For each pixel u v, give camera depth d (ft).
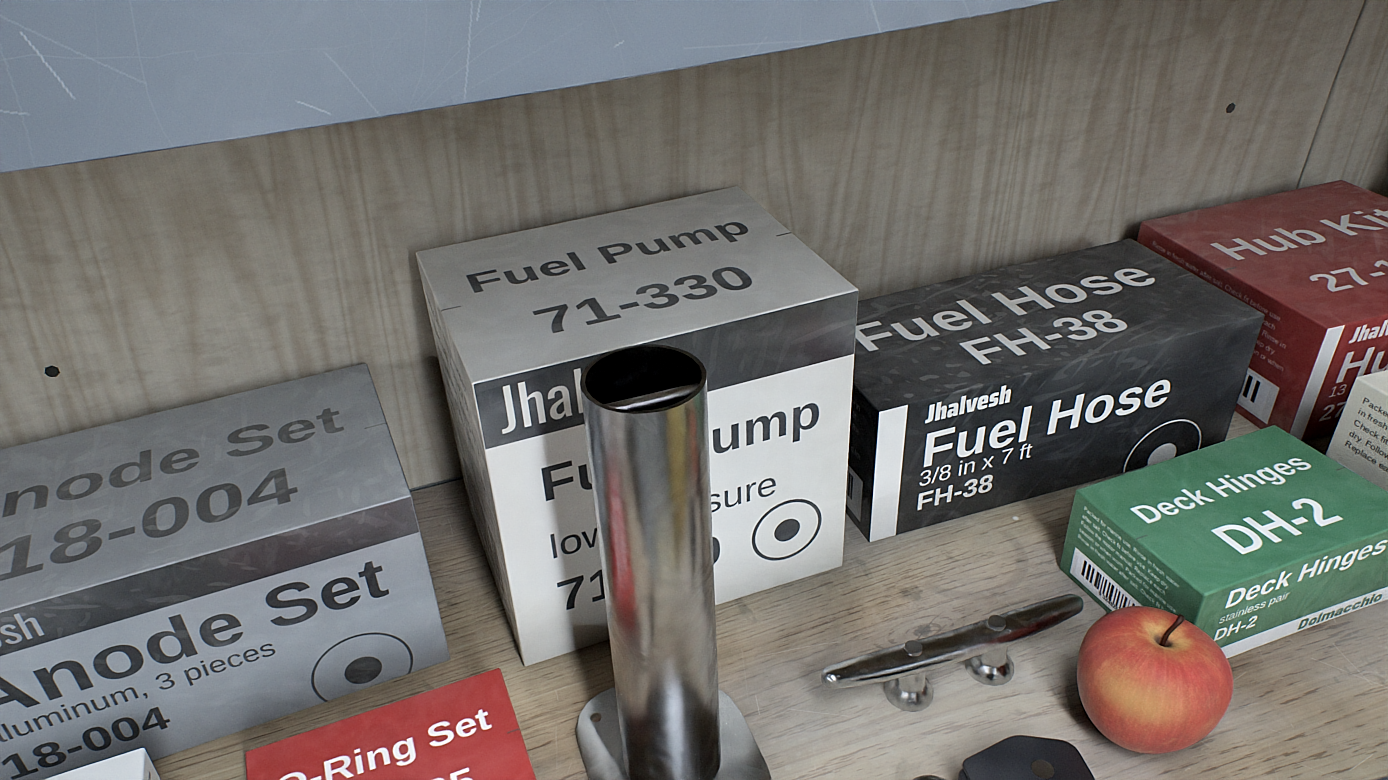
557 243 1.944
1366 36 2.604
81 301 1.938
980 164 2.430
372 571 1.772
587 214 2.170
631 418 1.248
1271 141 2.685
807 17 0.700
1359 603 1.914
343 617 1.799
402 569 1.793
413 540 1.770
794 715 1.796
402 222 2.051
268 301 2.049
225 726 1.825
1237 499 1.891
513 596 1.817
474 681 1.687
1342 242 2.435
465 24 0.632
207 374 2.088
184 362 2.060
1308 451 1.989
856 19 0.712
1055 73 2.367
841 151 2.291
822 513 1.983
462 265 1.891
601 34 0.661
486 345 1.653
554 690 1.871
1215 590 1.716
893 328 2.190
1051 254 2.647
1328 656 1.846
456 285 1.828
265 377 2.130
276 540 1.670
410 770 1.558
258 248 1.989
